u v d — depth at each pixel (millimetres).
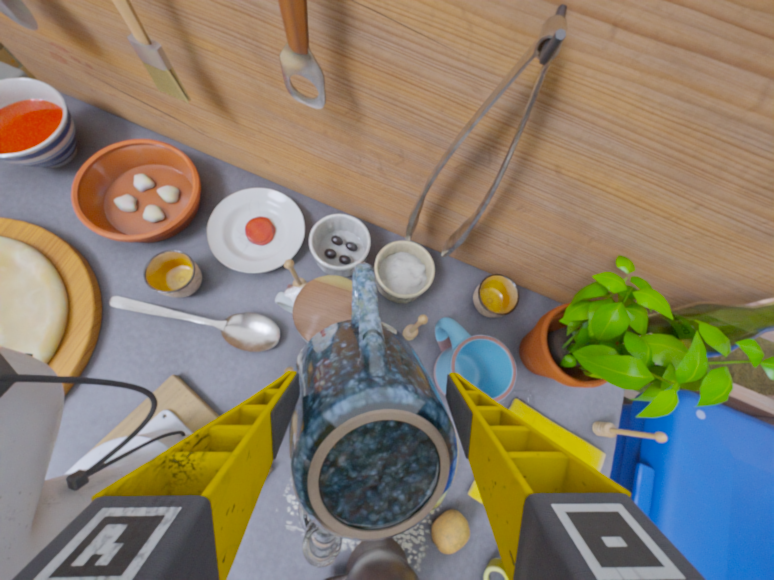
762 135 230
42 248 470
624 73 228
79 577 54
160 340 470
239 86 382
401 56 277
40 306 445
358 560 380
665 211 314
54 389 216
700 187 280
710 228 312
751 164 249
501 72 258
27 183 512
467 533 405
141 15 345
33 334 435
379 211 510
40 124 492
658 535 65
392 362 151
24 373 195
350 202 519
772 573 483
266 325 482
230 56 348
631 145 270
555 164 314
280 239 523
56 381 191
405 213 487
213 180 547
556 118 274
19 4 352
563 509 70
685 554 486
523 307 543
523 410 486
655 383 327
